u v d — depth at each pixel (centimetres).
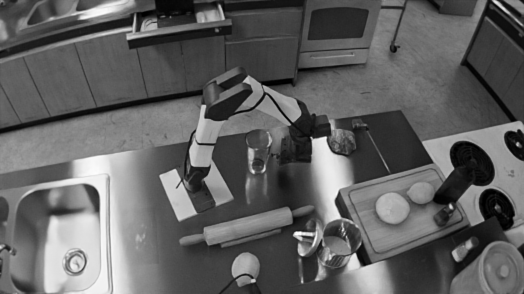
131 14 199.8
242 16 221.5
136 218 103.5
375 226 100.6
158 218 104.1
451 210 94.2
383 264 82.0
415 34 363.7
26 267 96.5
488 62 289.5
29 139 237.4
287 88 284.2
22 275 92.1
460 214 103.7
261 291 91.0
